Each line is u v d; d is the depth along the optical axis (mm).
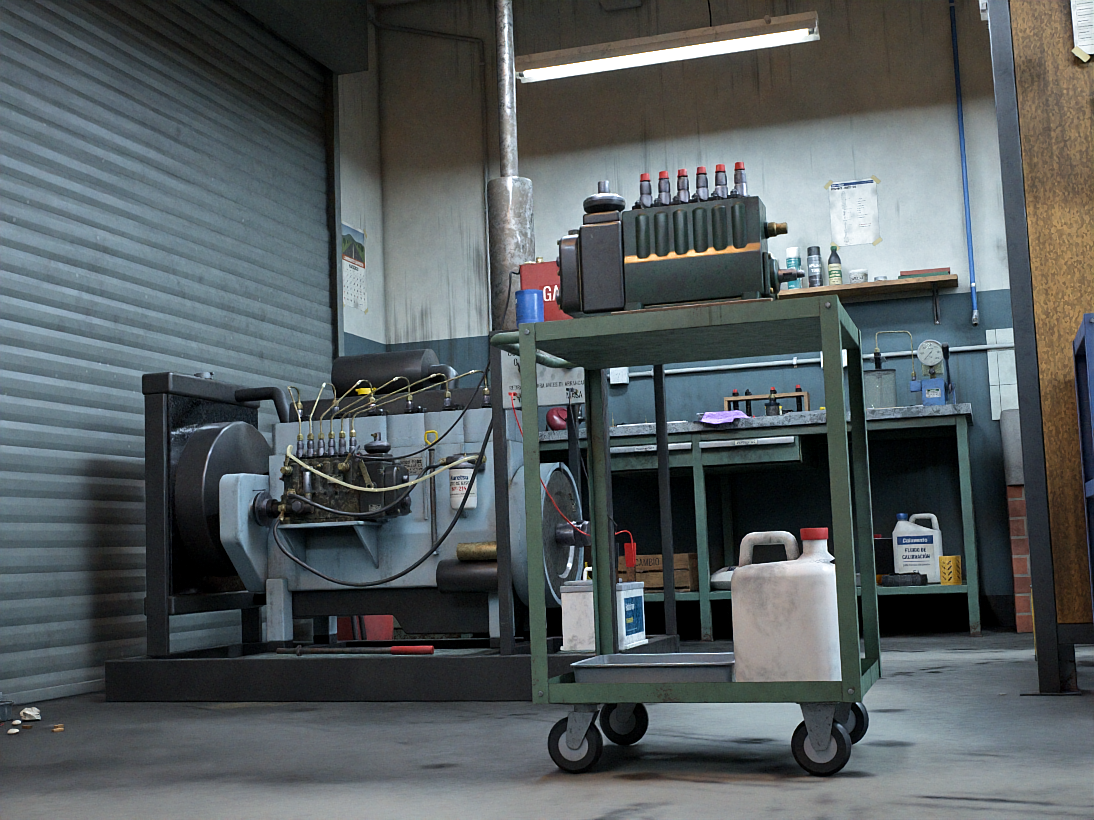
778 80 6377
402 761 2642
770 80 6389
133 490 4654
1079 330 3056
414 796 2250
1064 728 2725
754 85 6410
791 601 2353
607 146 6609
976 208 6051
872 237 6179
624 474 5941
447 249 6823
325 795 2291
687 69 6518
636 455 5753
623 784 2289
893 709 3147
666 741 2777
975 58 6107
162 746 2988
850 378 2719
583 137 6651
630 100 6593
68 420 4362
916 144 6156
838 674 2332
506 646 3671
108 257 4644
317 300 6119
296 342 5881
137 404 4726
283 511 4051
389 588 4140
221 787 2410
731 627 6155
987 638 5179
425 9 6976
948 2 6165
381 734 3060
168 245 5008
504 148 4498
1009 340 5952
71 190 4485
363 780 2432
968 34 6126
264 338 5629
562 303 2510
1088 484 3116
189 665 3952
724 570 5863
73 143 4511
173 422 4261
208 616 5027
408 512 4055
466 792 2270
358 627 5434
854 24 6289
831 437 2290
